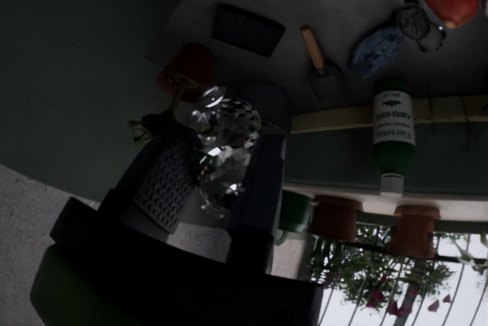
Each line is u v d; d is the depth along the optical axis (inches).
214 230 23.15
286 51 11.69
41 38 8.83
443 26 5.15
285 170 19.89
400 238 12.95
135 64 16.35
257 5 8.62
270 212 2.20
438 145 10.00
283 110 15.66
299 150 19.46
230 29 10.29
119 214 2.33
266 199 2.31
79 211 2.05
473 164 7.60
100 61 13.81
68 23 10.52
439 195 9.16
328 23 8.56
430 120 10.12
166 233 3.53
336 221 17.01
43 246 9.93
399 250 12.29
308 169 17.94
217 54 13.53
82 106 13.15
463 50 5.45
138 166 2.84
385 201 14.04
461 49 5.50
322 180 16.53
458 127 8.93
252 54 12.79
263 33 10.12
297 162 19.14
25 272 7.79
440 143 9.90
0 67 6.04
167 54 14.37
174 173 3.42
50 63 10.22
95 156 14.26
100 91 14.23
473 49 4.88
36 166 10.19
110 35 14.02
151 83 17.73
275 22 9.55
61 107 11.71
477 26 3.59
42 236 10.03
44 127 10.67
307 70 12.95
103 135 14.74
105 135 14.88
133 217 2.62
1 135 7.32
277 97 15.56
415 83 9.89
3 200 7.37
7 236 7.14
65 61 11.30
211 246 22.77
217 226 23.46
